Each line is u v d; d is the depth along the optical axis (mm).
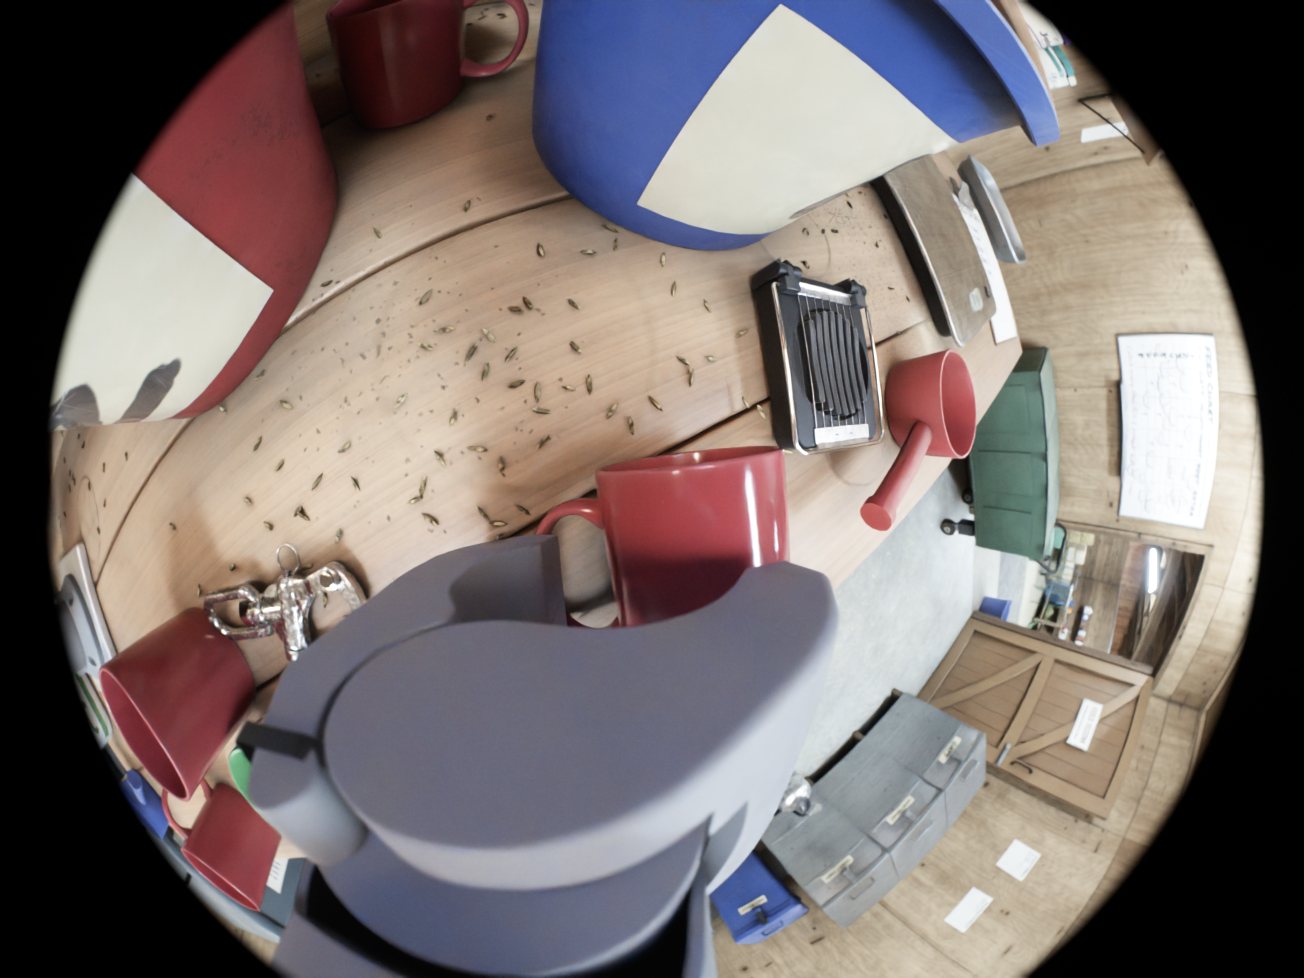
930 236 248
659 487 114
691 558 115
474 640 51
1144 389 571
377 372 134
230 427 99
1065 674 1286
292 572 115
